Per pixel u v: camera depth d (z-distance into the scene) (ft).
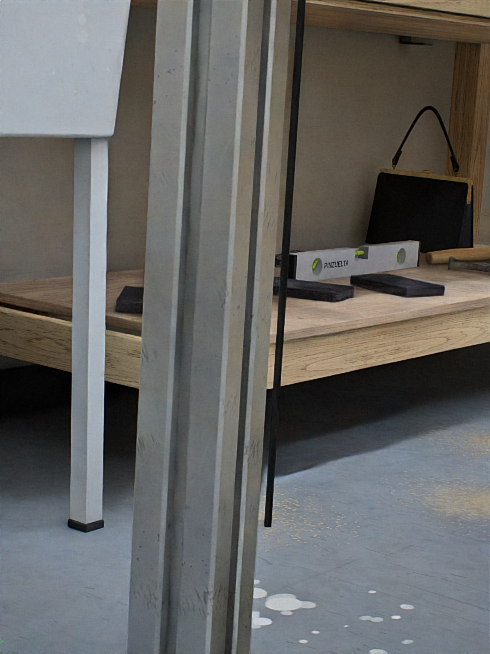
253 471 1.972
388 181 10.624
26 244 8.180
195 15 1.825
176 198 1.857
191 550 1.914
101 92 5.796
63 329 6.953
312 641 5.166
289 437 8.078
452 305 8.032
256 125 1.878
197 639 1.928
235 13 1.784
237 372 1.889
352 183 10.639
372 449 7.924
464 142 11.184
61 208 8.352
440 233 10.256
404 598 5.655
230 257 1.833
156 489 1.928
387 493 7.090
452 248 10.179
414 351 7.839
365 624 5.359
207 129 1.823
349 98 10.441
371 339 7.481
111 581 5.647
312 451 7.804
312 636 5.213
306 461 7.593
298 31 2.482
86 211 5.951
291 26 9.777
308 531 6.420
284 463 7.527
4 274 8.085
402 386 9.626
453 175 11.275
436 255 9.670
